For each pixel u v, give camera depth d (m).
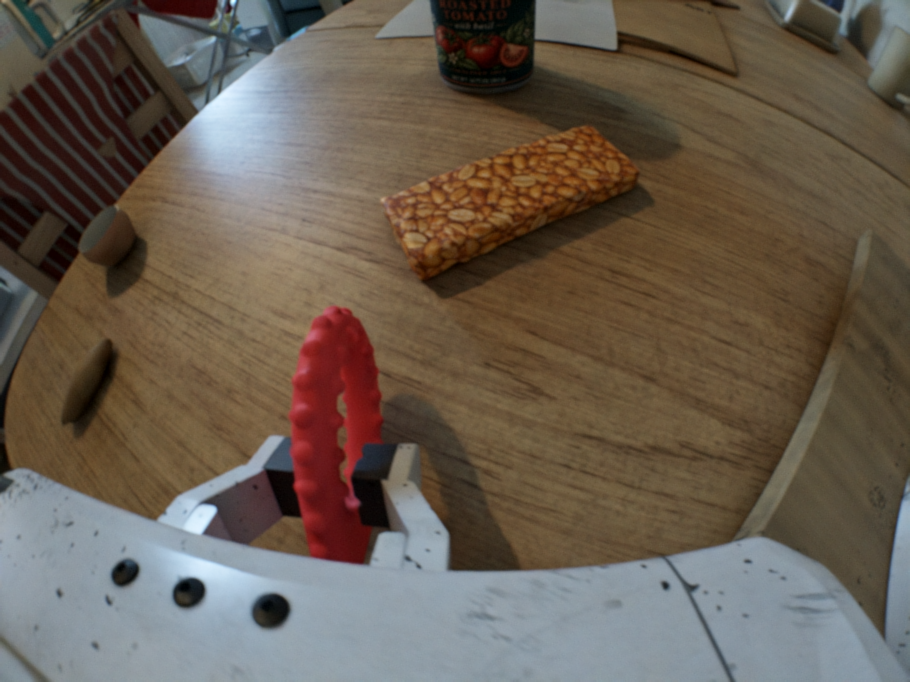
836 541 0.079
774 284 0.137
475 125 0.195
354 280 0.157
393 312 0.148
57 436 0.139
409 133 0.197
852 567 0.073
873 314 0.110
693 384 0.124
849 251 0.140
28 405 0.151
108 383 0.150
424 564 0.059
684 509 0.106
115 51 0.290
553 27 0.245
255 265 0.168
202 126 0.245
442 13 0.165
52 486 0.055
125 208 0.214
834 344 0.116
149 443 0.134
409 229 0.147
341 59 0.259
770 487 0.099
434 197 0.153
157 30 1.753
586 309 0.141
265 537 0.115
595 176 0.152
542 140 0.165
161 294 0.169
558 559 0.106
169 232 0.190
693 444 0.115
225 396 0.140
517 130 0.190
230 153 0.216
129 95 0.362
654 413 0.122
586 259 0.150
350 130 0.206
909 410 0.090
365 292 0.154
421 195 0.155
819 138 0.183
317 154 0.199
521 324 0.141
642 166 0.172
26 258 0.286
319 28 0.312
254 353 0.147
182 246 0.182
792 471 0.093
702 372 0.125
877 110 0.212
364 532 0.095
